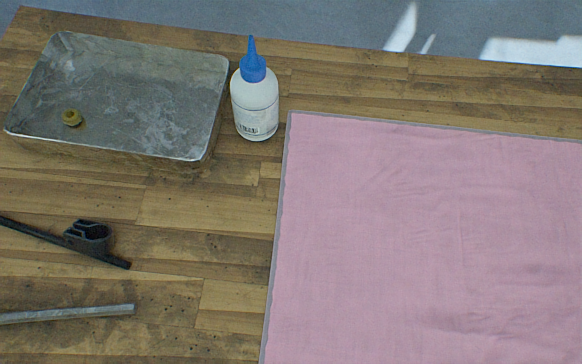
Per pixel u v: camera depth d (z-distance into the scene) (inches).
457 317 16.30
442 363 15.59
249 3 70.94
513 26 70.37
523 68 21.83
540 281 17.04
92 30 21.98
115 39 20.24
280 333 15.81
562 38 69.43
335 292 16.53
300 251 17.19
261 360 15.40
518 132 20.13
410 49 67.69
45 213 17.60
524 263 17.34
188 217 17.71
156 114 19.81
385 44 68.01
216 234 17.43
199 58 20.44
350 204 18.19
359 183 18.65
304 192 18.36
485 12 71.60
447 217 18.08
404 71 21.55
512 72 21.70
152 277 16.59
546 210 18.39
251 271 16.80
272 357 15.45
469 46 68.28
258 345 15.64
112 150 17.73
